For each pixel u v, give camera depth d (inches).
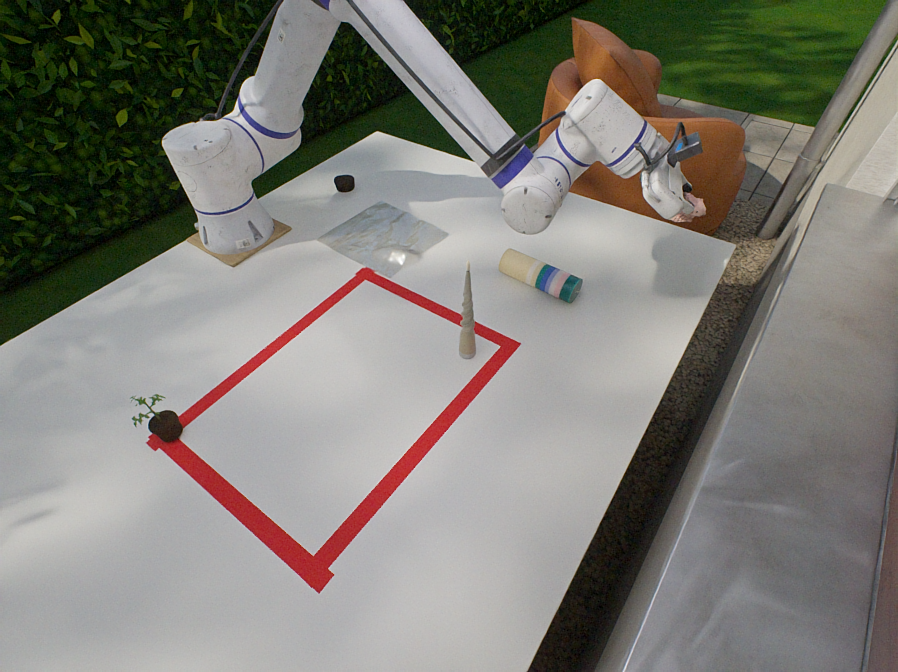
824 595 21.70
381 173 60.51
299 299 44.73
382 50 30.17
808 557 22.82
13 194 81.47
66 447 34.55
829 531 23.62
